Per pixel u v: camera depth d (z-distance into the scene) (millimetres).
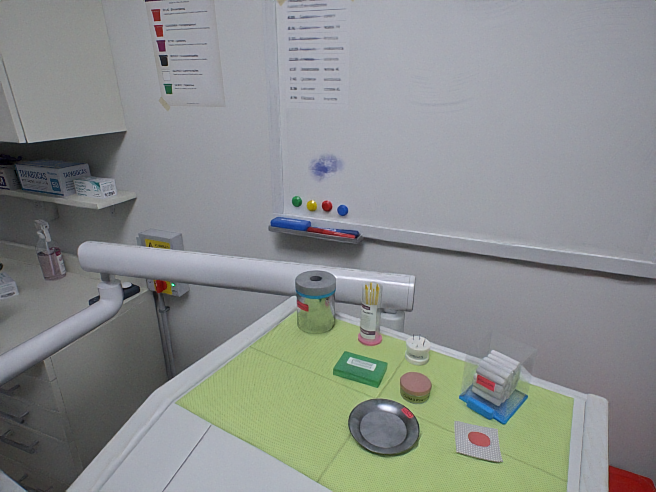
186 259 921
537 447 518
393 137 984
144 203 1382
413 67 914
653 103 786
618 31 769
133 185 1372
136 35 1165
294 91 1035
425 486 468
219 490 486
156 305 1544
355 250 1144
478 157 929
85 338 1274
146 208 1387
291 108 1055
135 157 1325
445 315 1111
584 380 1033
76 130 1150
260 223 1233
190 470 511
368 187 1052
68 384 1247
